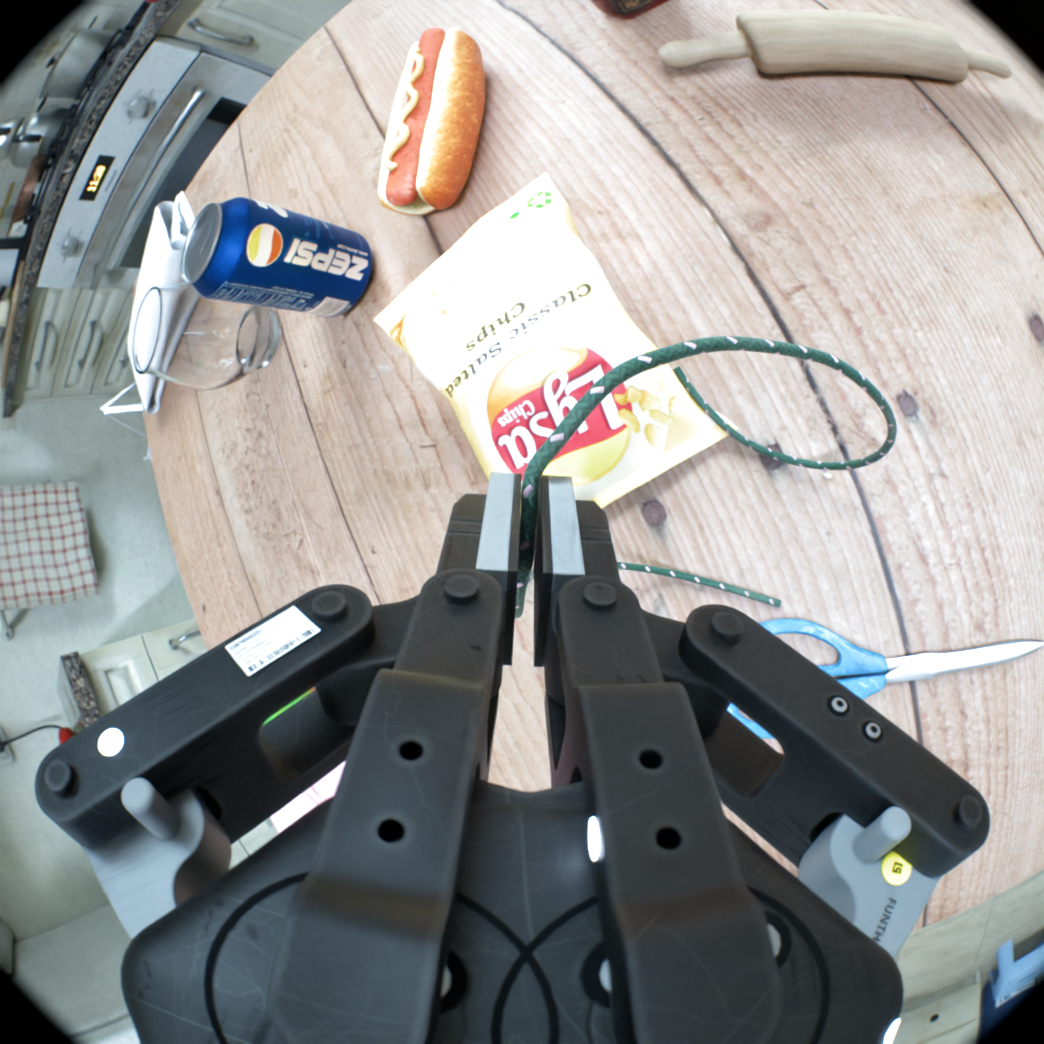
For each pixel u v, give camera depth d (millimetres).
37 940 296
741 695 61
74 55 245
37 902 401
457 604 71
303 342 337
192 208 419
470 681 54
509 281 205
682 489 232
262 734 69
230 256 204
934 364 164
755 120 176
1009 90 74
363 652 67
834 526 200
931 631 181
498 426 234
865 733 51
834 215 172
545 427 230
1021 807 145
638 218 218
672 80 189
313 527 356
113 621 973
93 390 1049
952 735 175
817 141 164
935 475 173
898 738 50
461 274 217
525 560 113
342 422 326
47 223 459
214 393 407
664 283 219
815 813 53
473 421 237
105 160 446
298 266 241
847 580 200
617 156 214
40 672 734
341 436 329
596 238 229
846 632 203
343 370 320
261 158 348
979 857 158
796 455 204
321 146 309
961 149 121
